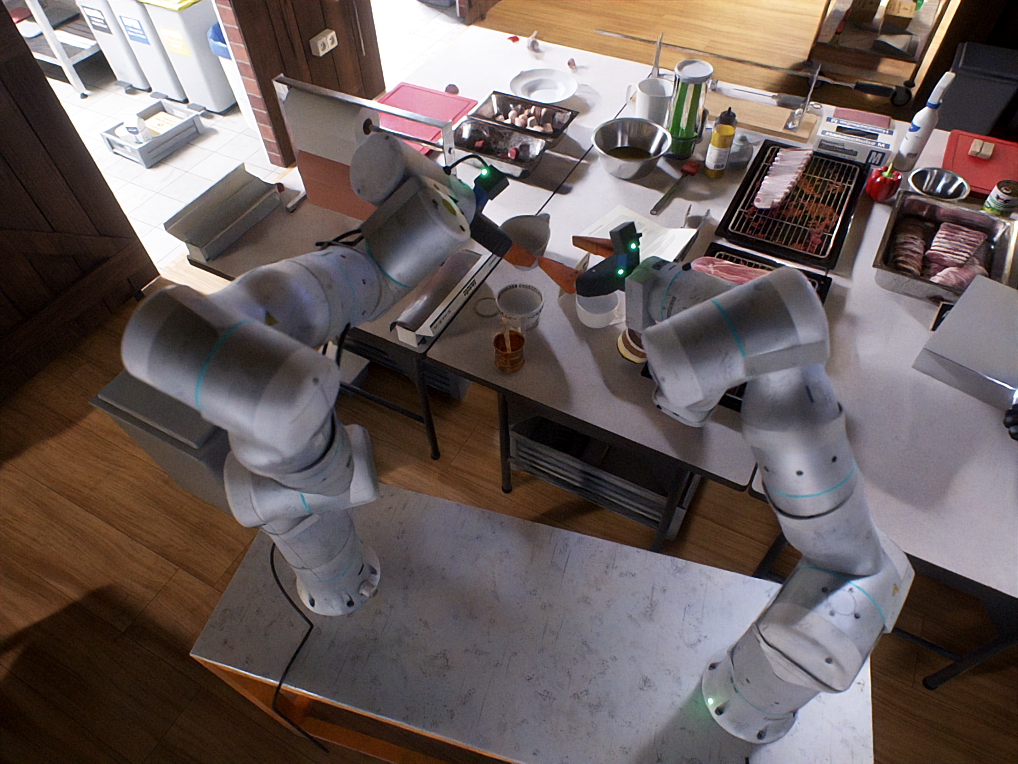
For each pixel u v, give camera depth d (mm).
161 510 2207
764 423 735
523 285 1652
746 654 970
